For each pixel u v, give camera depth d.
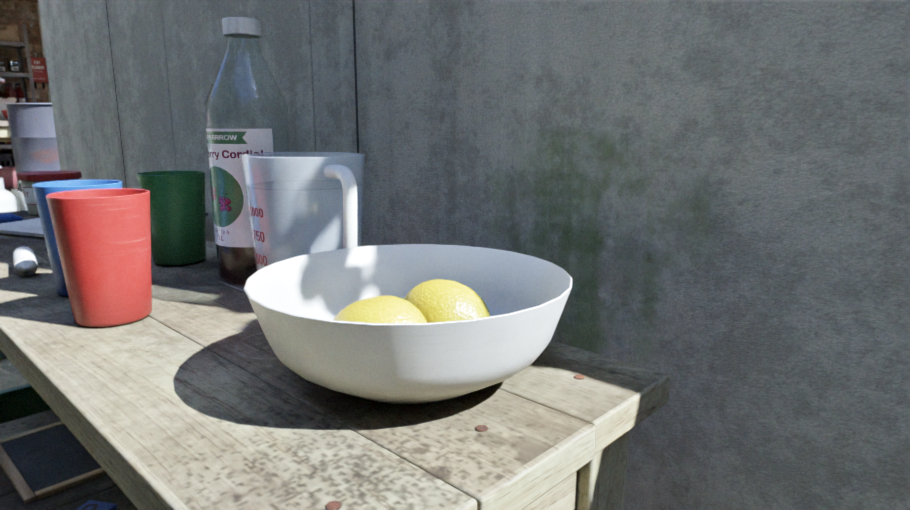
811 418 0.470
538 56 0.593
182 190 0.715
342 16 0.791
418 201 0.743
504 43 0.618
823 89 0.432
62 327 0.514
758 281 0.482
